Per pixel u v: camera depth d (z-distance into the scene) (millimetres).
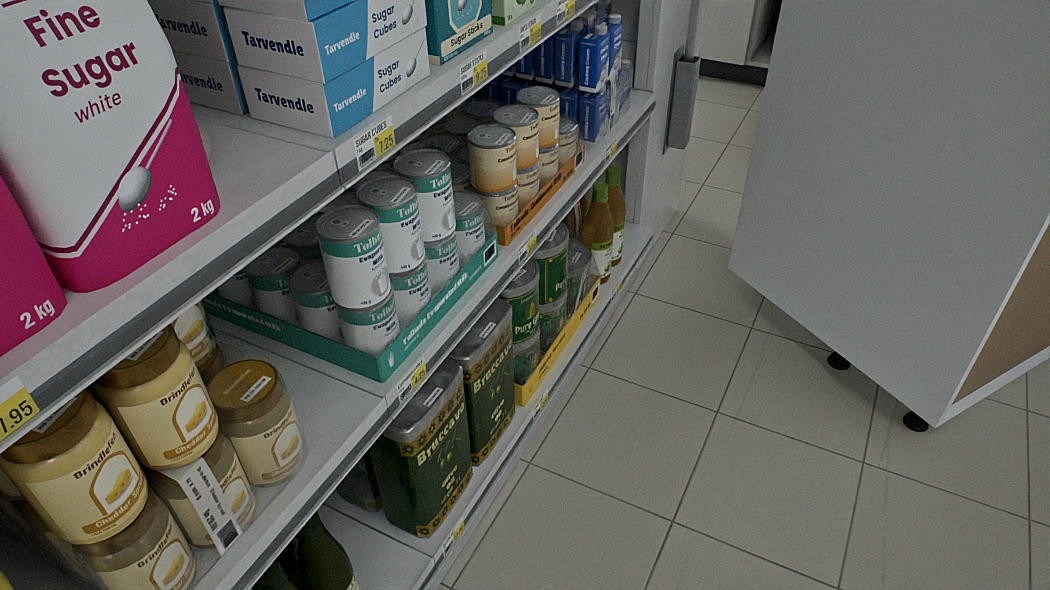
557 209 1233
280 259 941
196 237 567
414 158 930
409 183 882
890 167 1289
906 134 1239
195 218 568
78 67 454
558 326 1404
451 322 993
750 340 1709
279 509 768
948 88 1145
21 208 475
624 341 1714
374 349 896
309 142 687
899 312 1377
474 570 1268
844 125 1346
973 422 1504
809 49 1359
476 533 1325
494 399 1197
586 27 1306
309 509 806
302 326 933
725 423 1515
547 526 1334
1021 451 1443
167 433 620
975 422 1503
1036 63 1017
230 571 710
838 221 1436
